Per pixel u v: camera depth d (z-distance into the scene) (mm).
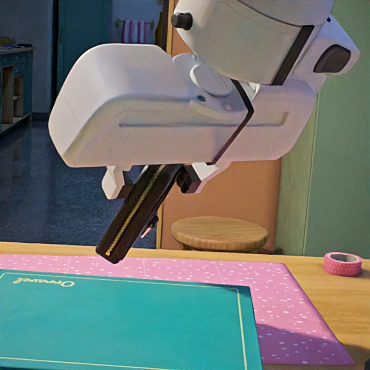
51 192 5249
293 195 2090
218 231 2112
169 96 461
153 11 9698
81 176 5874
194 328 355
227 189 2331
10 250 817
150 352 326
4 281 404
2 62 7116
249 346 338
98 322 355
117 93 446
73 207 4851
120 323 356
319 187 1881
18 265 767
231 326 360
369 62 1819
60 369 305
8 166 6103
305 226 1921
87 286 404
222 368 314
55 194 5195
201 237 2028
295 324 653
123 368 309
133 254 829
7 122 7788
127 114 473
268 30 431
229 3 428
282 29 431
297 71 473
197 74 503
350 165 1872
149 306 380
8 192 5169
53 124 487
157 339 340
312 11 431
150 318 364
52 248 834
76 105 464
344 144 1860
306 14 429
